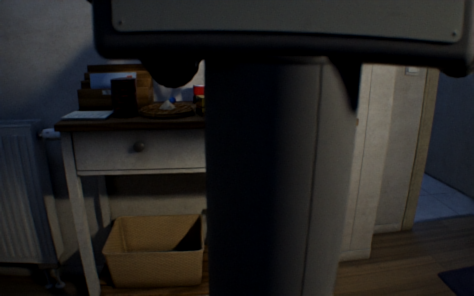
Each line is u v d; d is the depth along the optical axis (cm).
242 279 31.4
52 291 137.3
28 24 116.2
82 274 148.6
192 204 146.7
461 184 243.8
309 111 26.0
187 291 120.8
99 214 142.3
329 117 26.7
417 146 177.9
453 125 249.6
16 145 116.1
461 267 156.1
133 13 23.9
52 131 120.3
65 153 98.3
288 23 24.0
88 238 108.9
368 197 158.1
